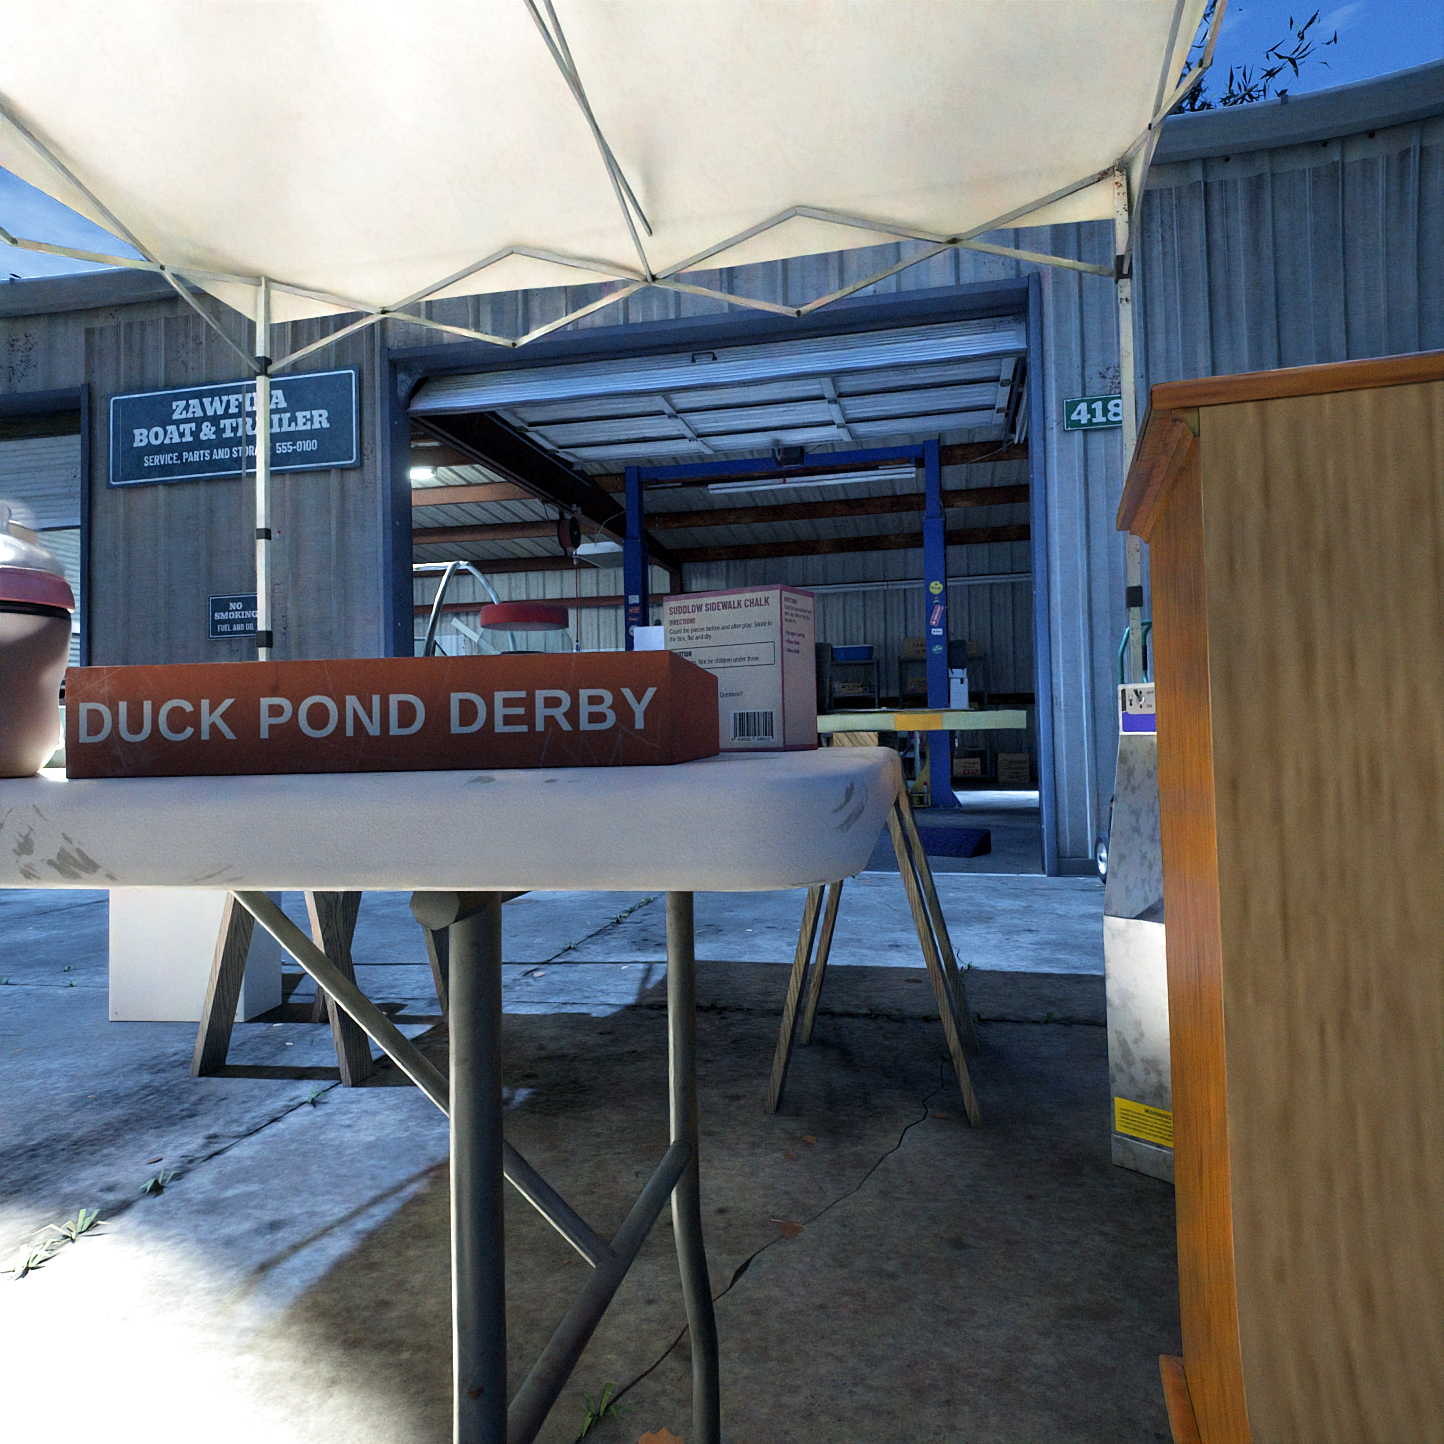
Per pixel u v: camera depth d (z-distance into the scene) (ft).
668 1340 4.107
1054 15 8.033
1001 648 47.698
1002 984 9.704
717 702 2.211
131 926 9.104
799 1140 6.095
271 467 20.042
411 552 20.109
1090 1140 6.022
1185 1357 3.091
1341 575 1.983
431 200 10.437
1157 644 3.094
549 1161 5.874
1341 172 16.095
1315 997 1.978
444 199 10.415
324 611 19.823
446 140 9.734
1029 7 8.038
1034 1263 4.645
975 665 47.908
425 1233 5.044
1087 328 16.911
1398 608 1.952
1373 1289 1.939
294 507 19.978
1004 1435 3.525
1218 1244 2.224
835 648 47.260
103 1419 3.839
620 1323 4.234
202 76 8.839
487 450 30.117
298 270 11.598
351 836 1.269
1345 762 1.973
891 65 8.878
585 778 1.239
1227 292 16.448
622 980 10.116
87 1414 3.879
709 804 1.182
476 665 1.549
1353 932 1.961
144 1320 4.378
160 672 1.594
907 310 17.831
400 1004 9.459
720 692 2.565
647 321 18.570
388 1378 3.901
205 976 9.015
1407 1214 1.924
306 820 1.282
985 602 47.915
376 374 19.610
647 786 1.207
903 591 48.739
